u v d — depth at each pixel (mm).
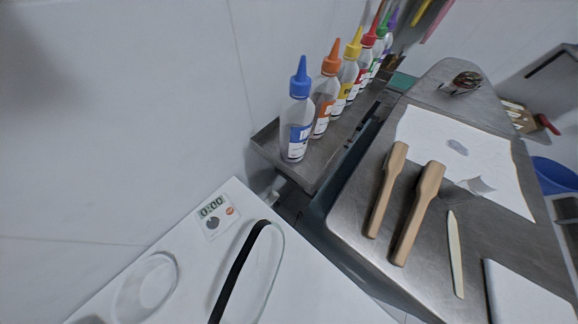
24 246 144
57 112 118
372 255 247
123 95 143
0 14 85
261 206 327
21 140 112
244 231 296
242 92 257
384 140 409
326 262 271
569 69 896
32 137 115
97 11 109
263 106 324
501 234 274
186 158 238
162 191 236
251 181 487
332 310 234
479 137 429
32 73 102
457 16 1027
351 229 270
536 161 1174
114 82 134
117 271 250
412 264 241
